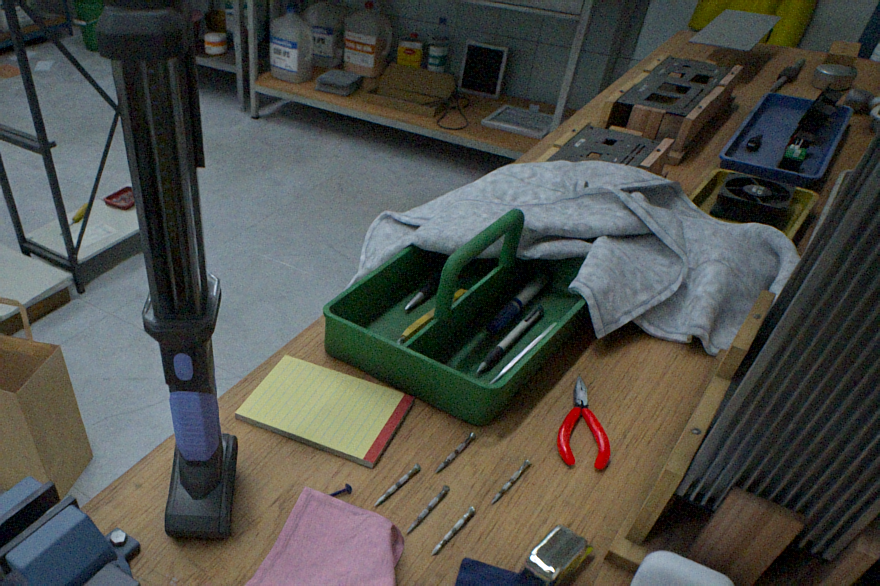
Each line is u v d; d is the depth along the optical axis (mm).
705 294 690
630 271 700
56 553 433
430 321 714
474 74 3063
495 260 805
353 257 2492
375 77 3282
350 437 607
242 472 590
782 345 397
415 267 772
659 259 722
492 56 2975
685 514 536
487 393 591
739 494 448
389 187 2871
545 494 568
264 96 3613
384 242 845
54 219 2720
